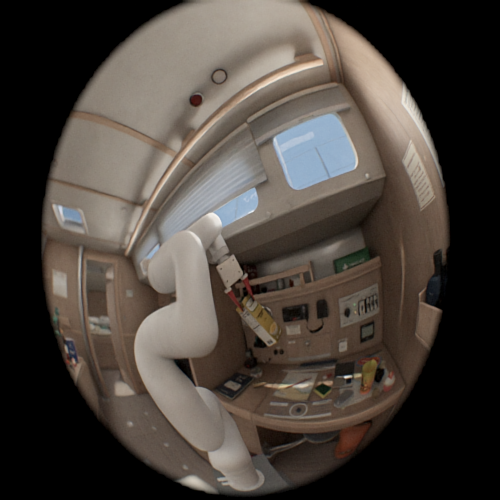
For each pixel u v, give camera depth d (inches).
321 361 23.97
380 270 19.26
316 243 38.99
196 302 6.75
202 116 16.36
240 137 19.91
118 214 28.33
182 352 5.64
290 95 13.98
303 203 18.73
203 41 5.40
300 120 14.57
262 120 17.66
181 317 5.79
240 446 4.20
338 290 25.78
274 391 20.52
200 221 15.25
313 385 17.83
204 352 5.92
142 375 4.15
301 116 14.52
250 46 7.21
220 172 22.83
